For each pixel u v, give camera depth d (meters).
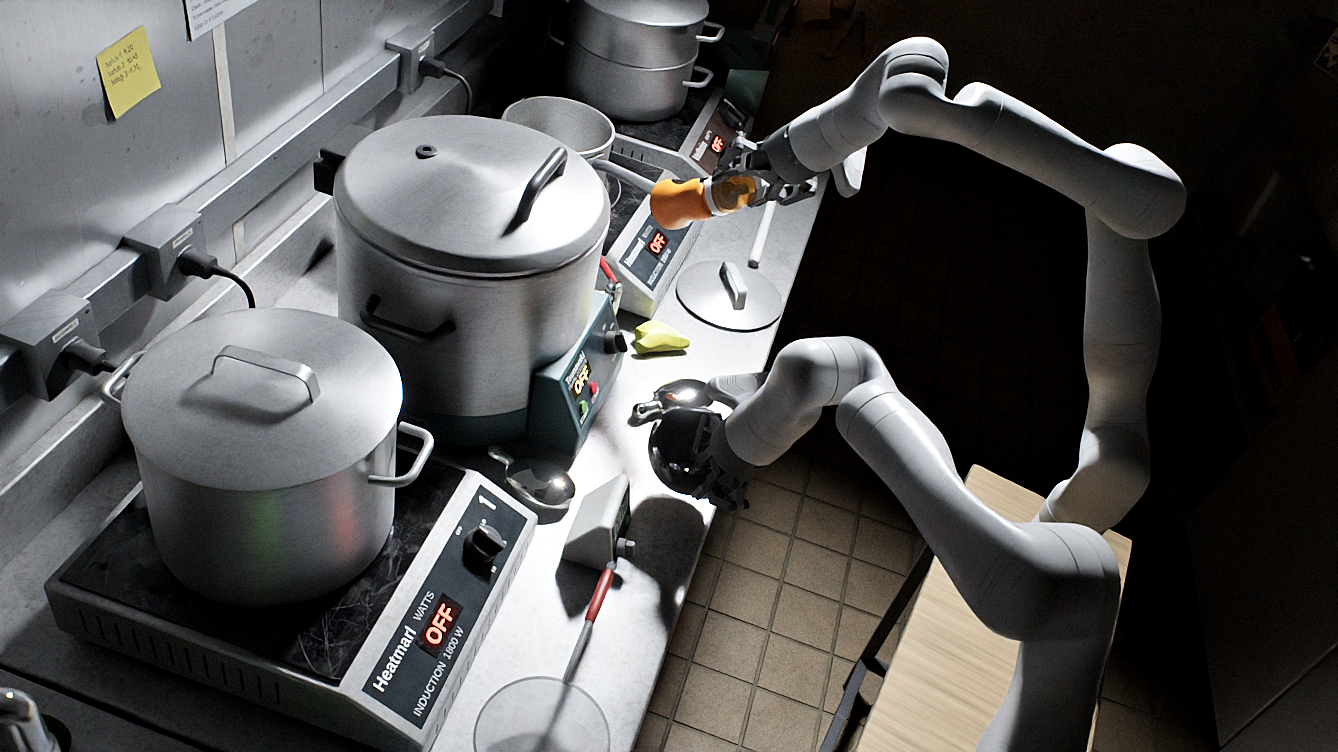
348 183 1.230
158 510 0.982
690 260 1.836
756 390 1.186
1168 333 3.625
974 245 3.823
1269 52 3.666
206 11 1.191
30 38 0.959
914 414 0.928
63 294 1.096
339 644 1.039
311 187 1.586
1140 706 2.401
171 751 1.029
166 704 1.063
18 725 0.588
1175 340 3.600
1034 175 1.166
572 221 1.255
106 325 1.167
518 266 1.190
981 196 4.119
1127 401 1.392
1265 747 2.015
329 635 1.044
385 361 1.064
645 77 1.893
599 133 1.758
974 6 3.858
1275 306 3.136
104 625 1.047
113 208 1.154
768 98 2.382
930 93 1.088
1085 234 4.048
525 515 1.259
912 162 4.225
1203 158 3.958
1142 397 1.392
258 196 1.389
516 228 1.216
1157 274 3.920
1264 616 2.174
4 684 1.047
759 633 2.350
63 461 1.182
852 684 2.141
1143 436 1.430
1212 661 2.316
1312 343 3.298
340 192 1.228
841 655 2.348
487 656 1.174
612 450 1.452
